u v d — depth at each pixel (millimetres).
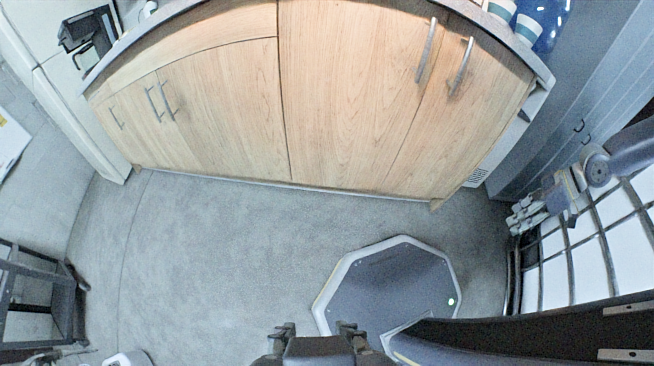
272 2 218
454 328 225
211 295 604
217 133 558
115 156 663
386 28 262
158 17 136
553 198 130
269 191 919
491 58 226
